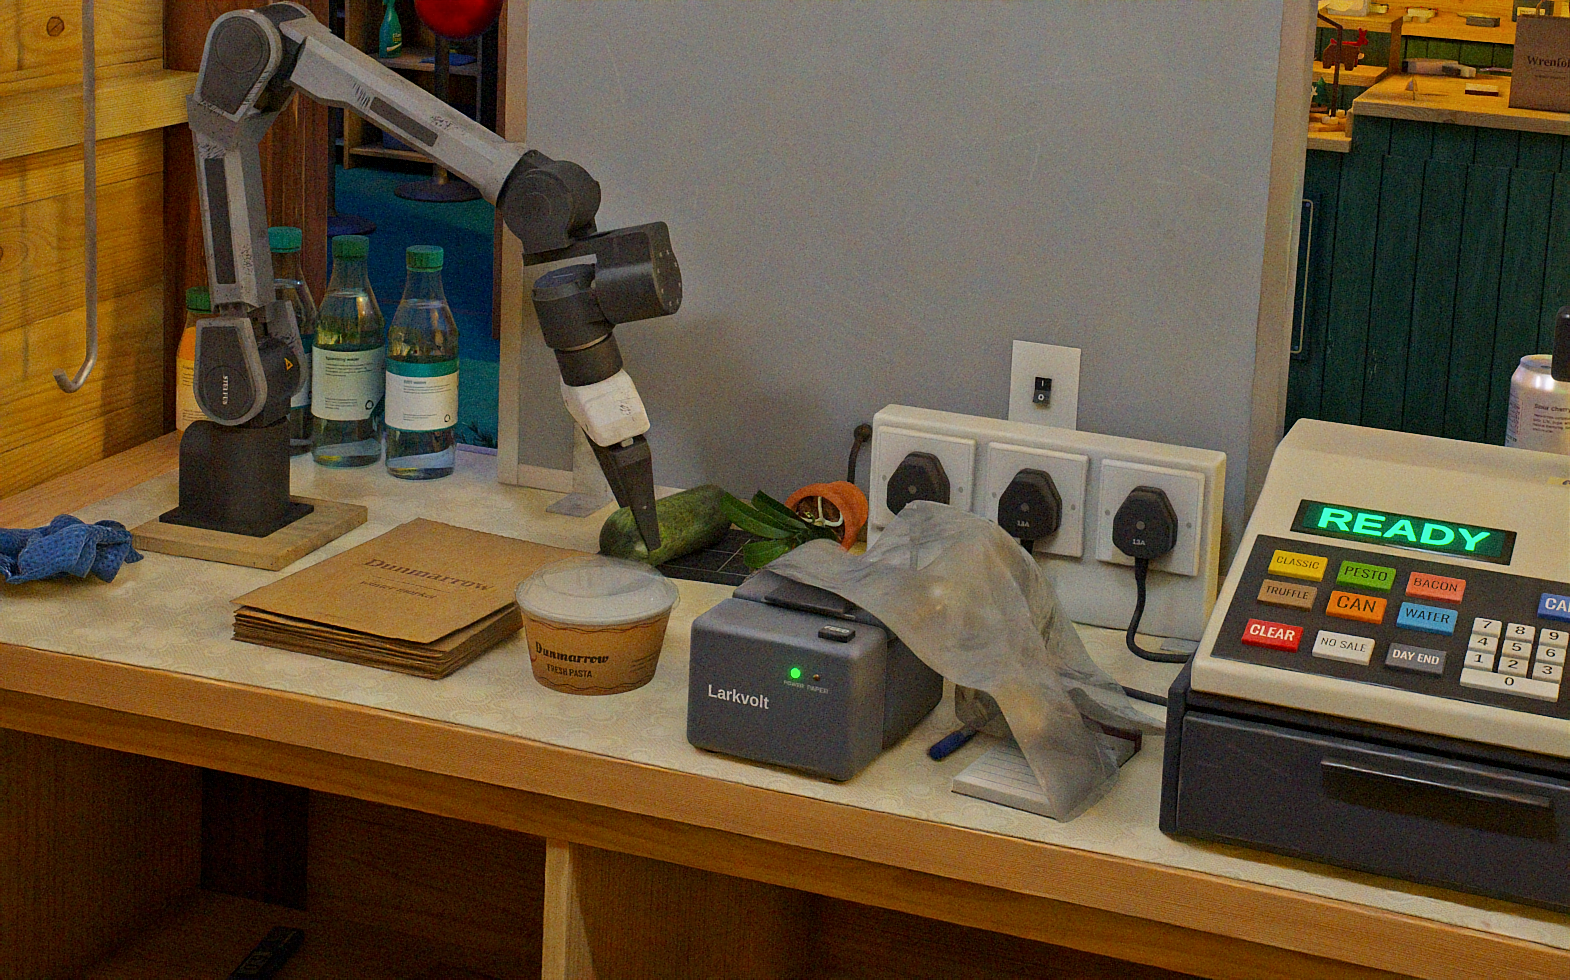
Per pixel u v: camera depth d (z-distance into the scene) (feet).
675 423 7.256
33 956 7.436
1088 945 5.316
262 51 6.510
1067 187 6.747
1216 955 5.222
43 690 6.056
